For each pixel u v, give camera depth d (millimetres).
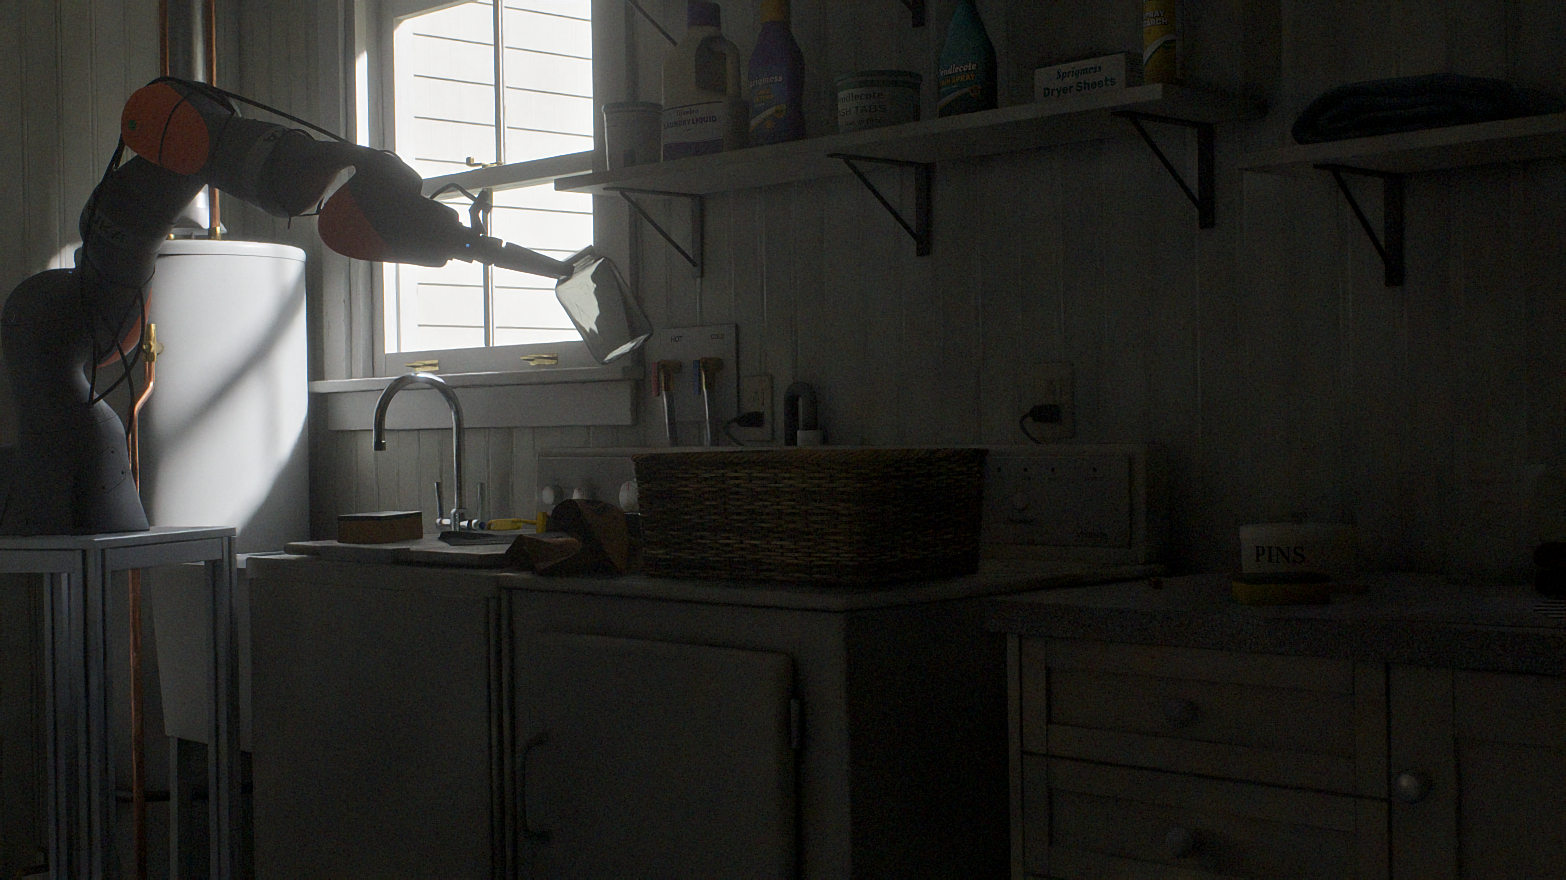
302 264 4403
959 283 3252
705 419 3673
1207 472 2927
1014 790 2444
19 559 3250
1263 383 2859
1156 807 2308
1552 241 2559
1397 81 2499
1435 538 2678
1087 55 3066
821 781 2484
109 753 3225
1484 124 2387
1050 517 2973
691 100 3472
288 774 3339
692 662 2597
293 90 4659
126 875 4186
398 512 3403
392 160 3109
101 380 4204
